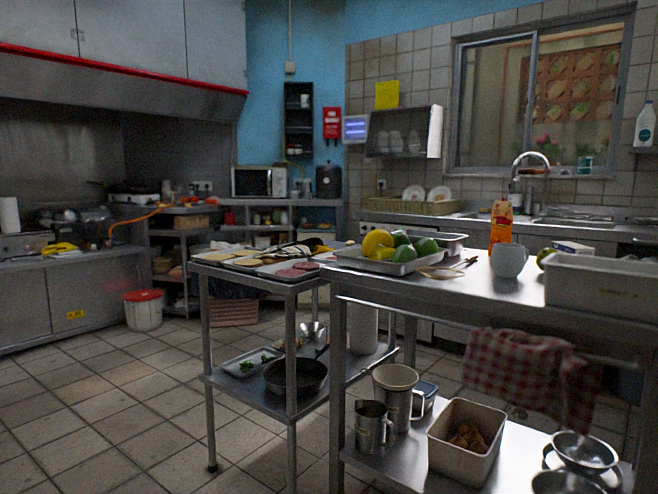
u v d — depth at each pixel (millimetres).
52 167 3381
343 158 3777
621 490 1236
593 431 1962
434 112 3024
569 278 894
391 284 1145
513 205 2834
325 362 1714
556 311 899
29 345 2796
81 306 3034
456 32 3015
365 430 1370
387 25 3335
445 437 1455
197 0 3103
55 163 3394
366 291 1237
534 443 1447
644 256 2524
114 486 1602
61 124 3395
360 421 1375
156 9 2873
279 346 1789
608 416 2083
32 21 2337
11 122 3136
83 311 3048
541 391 907
